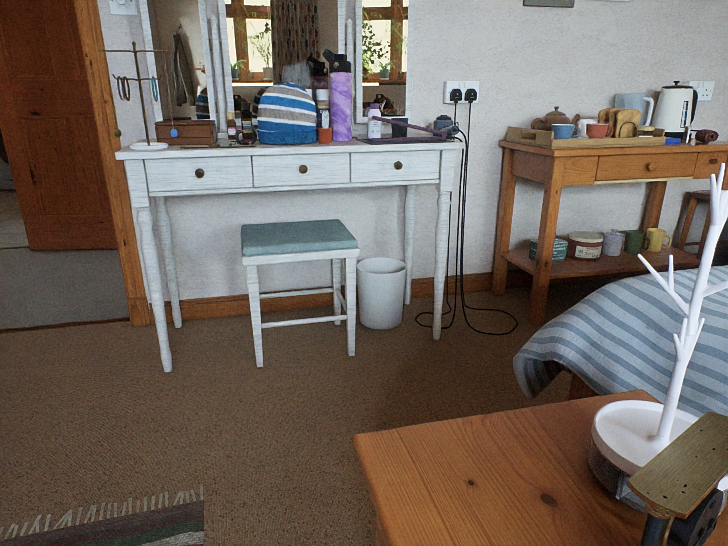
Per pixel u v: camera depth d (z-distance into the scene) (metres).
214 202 2.019
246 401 1.581
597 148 1.862
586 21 2.128
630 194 2.474
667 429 0.562
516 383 1.672
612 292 0.959
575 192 2.397
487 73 2.103
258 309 1.699
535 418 0.710
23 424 1.476
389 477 0.603
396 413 1.519
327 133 1.647
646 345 0.871
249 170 1.588
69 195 2.994
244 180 1.594
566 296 2.379
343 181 1.671
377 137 1.841
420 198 2.221
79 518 1.148
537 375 1.140
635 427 0.603
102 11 1.717
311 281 2.232
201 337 1.996
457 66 2.064
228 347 1.917
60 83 2.770
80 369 1.769
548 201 1.907
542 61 2.141
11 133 2.843
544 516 0.546
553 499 0.569
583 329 0.969
